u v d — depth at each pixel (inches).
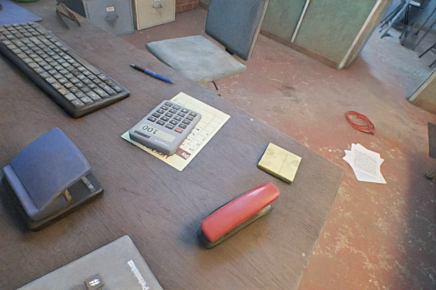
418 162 71.30
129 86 23.17
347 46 100.22
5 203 13.66
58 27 28.41
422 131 83.94
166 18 105.96
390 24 147.97
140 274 11.68
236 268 13.52
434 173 65.16
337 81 98.75
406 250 49.90
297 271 14.02
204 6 128.97
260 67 94.63
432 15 182.09
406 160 70.90
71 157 13.30
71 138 17.64
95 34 28.90
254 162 19.35
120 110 20.64
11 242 12.39
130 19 90.75
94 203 14.60
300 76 95.68
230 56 56.47
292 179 18.33
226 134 21.03
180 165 17.72
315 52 108.63
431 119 91.20
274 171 18.55
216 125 21.52
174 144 18.06
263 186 15.01
